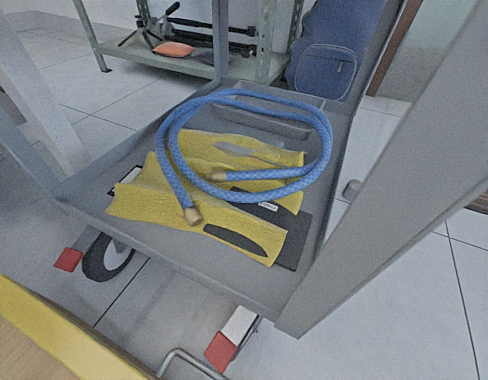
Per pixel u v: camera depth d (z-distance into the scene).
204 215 0.334
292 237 0.320
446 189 0.072
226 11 0.555
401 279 0.463
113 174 0.408
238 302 0.261
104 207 0.356
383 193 0.083
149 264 0.467
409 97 1.010
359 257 0.112
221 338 0.265
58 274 0.447
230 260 0.302
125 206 0.354
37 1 1.589
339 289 0.140
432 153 0.067
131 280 0.443
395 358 0.371
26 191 0.592
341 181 0.659
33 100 0.384
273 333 0.389
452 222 0.569
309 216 0.346
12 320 0.268
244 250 0.310
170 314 0.404
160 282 0.443
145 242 0.316
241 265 0.298
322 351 0.374
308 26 0.844
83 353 0.248
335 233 0.108
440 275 0.472
